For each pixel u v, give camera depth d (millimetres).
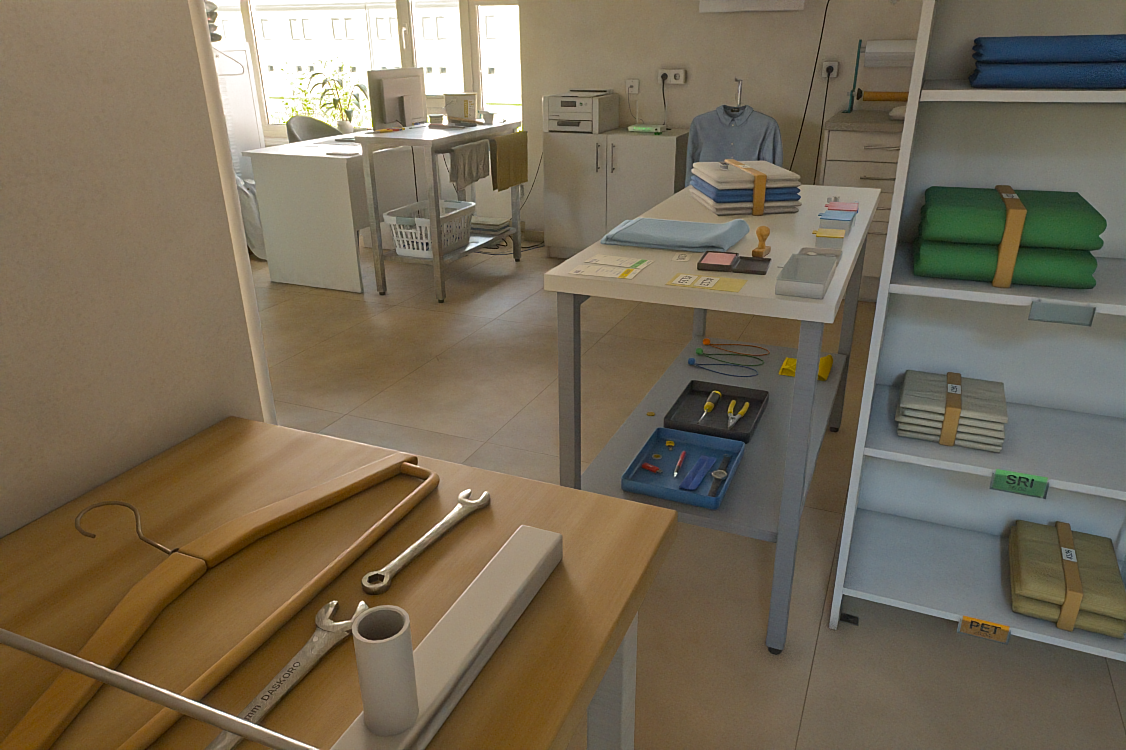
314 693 546
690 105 4833
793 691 1737
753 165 2338
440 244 4182
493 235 4788
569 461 1865
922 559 1966
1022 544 1861
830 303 1482
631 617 646
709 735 1631
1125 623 1688
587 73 5009
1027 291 1523
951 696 1723
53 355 744
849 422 2931
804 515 2368
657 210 2287
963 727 1647
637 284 1612
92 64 738
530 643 588
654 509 752
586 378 3331
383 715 474
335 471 824
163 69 806
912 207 1856
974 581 1886
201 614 622
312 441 886
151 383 846
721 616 1961
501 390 3227
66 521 745
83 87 734
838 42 4403
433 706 503
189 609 628
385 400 3148
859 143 3929
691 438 2139
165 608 629
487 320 4027
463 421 2969
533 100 5212
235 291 933
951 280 1596
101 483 809
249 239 5159
